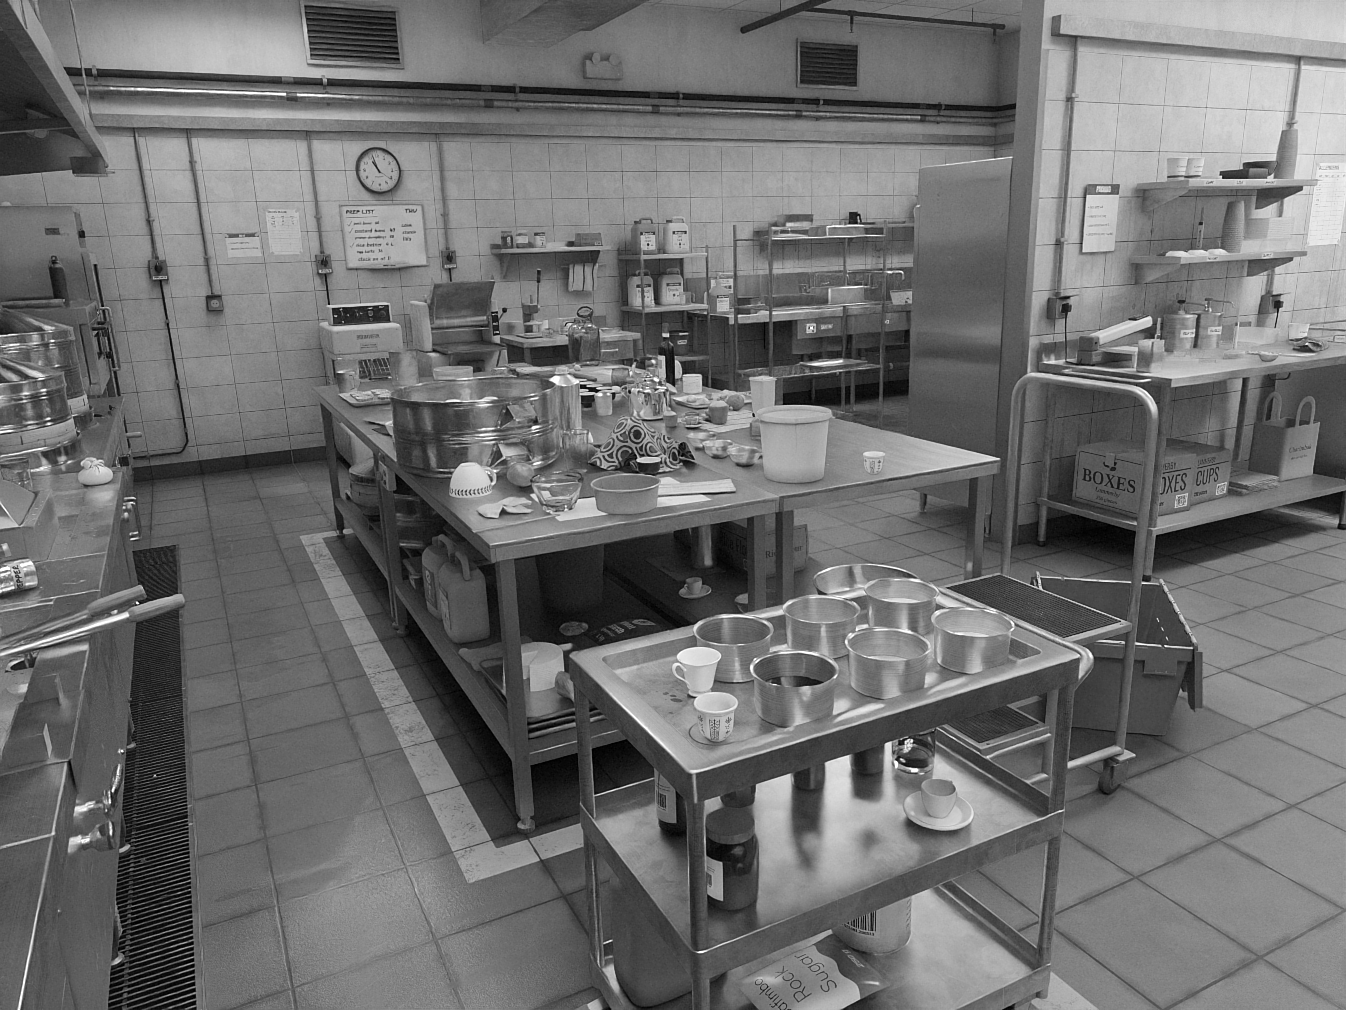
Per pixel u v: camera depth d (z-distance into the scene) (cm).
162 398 653.0
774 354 866.0
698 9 759.9
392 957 209.3
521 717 243.4
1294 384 510.3
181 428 662.3
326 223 674.7
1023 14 413.2
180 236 636.4
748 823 147.5
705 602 346.8
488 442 288.0
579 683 161.8
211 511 575.6
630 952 169.0
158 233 630.4
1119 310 465.0
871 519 518.5
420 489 288.5
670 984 171.5
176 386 655.2
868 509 537.5
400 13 666.0
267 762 290.8
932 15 806.5
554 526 239.3
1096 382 247.9
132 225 622.9
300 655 366.9
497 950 210.4
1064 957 203.3
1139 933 209.5
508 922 219.0
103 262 620.3
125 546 306.0
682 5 745.3
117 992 201.8
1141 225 458.8
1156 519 408.0
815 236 624.0
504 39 681.7
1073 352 452.5
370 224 687.0
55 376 329.0
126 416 645.7
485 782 276.3
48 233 549.2
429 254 710.9
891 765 186.9
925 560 451.3
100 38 593.4
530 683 271.1
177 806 269.5
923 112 880.0
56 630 182.4
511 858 241.7
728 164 803.6
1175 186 432.7
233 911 225.4
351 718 316.4
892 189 883.6
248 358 671.5
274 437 690.8
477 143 708.6
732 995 173.3
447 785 275.4
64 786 129.1
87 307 490.1
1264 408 482.6
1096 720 293.5
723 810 151.0
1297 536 469.1
